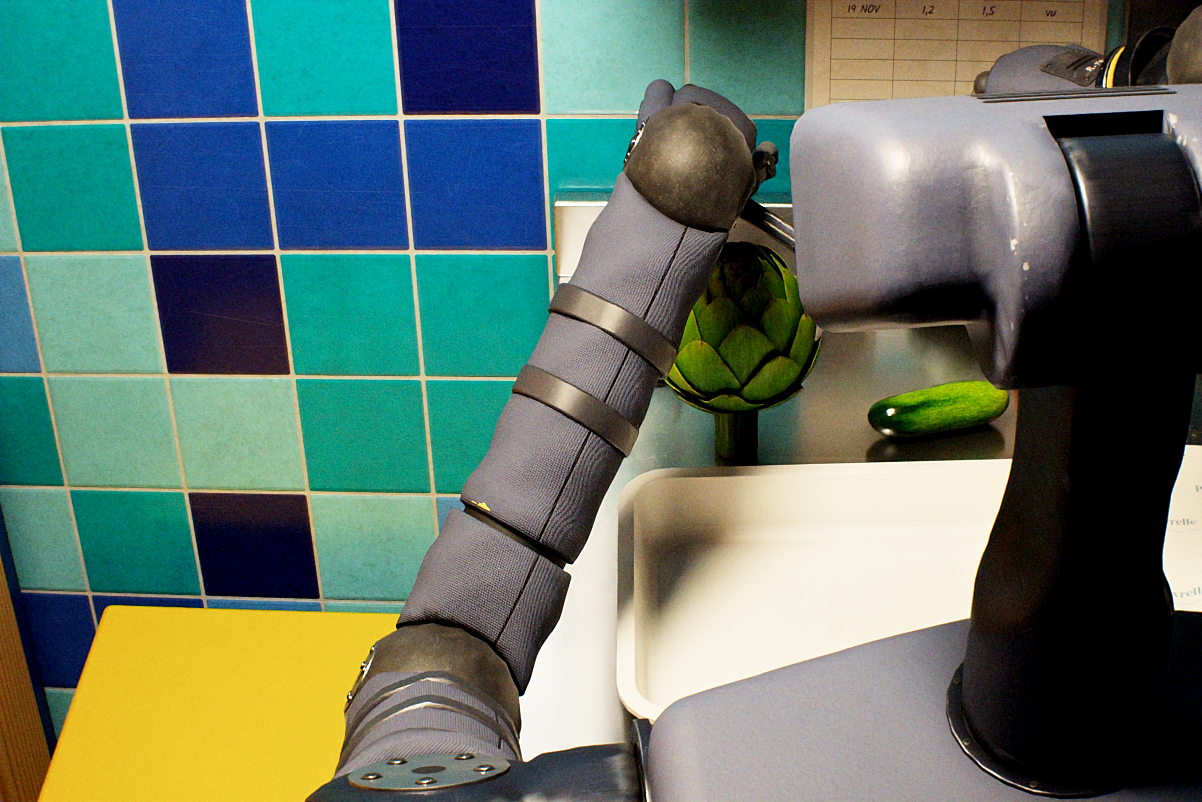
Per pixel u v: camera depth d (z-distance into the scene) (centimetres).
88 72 151.7
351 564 175.0
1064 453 60.5
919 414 136.7
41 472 172.2
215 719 160.4
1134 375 58.5
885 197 58.9
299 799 153.3
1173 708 69.6
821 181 63.2
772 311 128.8
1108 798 66.5
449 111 151.6
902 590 125.9
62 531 175.5
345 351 163.5
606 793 72.6
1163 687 70.5
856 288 60.8
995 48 145.1
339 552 174.4
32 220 159.0
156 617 170.4
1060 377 59.0
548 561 108.3
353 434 167.7
